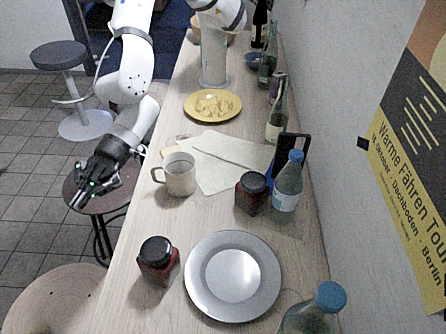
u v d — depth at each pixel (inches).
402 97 16.74
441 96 13.61
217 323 23.86
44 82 123.66
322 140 31.26
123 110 27.94
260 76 46.43
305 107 39.22
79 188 25.65
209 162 36.31
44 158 92.78
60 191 83.71
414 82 15.69
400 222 16.36
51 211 79.01
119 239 29.02
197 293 24.80
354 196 22.66
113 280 26.22
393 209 17.11
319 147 32.20
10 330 33.44
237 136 39.81
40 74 127.75
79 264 39.05
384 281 17.85
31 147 96.27
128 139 26.91
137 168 50.93
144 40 26.01
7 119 106.36
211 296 24.86
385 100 18.59
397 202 16.74
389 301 17.21
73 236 73.87
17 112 109.21
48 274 38.05
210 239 28.26
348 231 23.47
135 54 24.94
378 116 19.38
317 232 29.71
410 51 16.18
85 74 126.48
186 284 25.21
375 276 18.94
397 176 16.86
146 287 25.81
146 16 27.41
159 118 42.42
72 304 35.41
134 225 30.13
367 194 20.56
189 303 24.92
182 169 34.10
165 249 24.06
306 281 26.27
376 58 20.18
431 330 13.64
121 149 26.51
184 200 32.36
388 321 17.21
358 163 22.23
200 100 45.06
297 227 30.09
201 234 29.46
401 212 16.31
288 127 41.20
